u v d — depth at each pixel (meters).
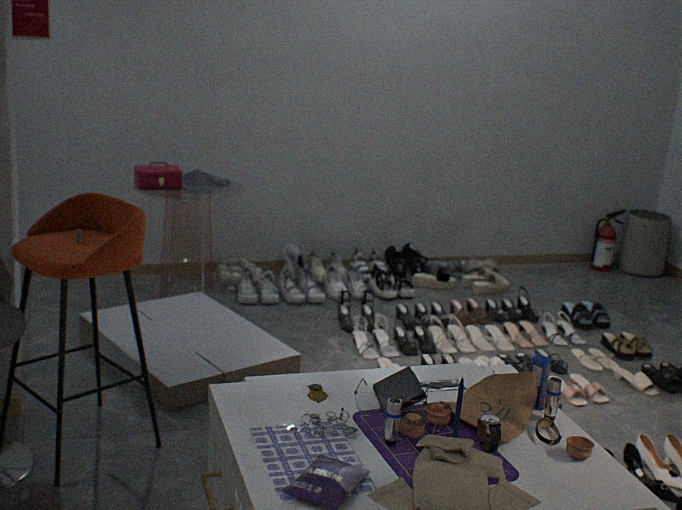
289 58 4.905
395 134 5.236
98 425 3.399
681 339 4.730
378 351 4.271
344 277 5.126
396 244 5.468
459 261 5.433
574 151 5.639
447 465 1.545
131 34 4.618
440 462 1.551
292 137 5.053
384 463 1.584
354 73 5.044
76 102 4.642
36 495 2.934
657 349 4.569
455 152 5.390
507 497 1.505
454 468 1.542
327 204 5.247
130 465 3.150
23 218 4.748
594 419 3.767
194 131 4.875
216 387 1.815
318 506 1.441
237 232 5.134
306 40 4.902
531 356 4.356
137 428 3.400
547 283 5.452
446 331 4.581
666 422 3.792
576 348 4.498
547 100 5.466
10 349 3.347
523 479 1.569
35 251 2.944
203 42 4.740
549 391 1.762
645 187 5.889
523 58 5.329
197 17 4.690
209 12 4.700
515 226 5.683
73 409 3.502
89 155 4.747
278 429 1.666
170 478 3.091
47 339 4.108
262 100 4.934
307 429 1.674
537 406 1.825
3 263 3.051
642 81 5.626
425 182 5.394
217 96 4.852
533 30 5.291
